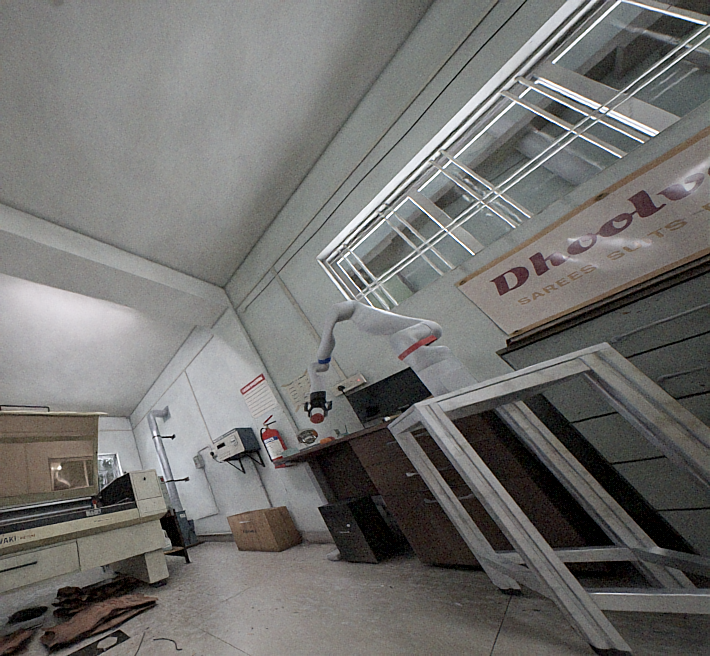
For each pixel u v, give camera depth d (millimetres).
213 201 1812
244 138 1528
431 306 1296
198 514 3280
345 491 1584
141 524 1704
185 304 2295
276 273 2034
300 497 1939
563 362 541
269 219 2015
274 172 1724
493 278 1118
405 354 819
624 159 866
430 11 1222
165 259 2148
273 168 1701
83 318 2556
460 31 1148
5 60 1118
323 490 1598
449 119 1196
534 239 1022
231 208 1880
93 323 2646
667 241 816
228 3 1102
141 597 1399
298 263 1880
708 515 561
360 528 1246
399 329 877
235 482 2640
